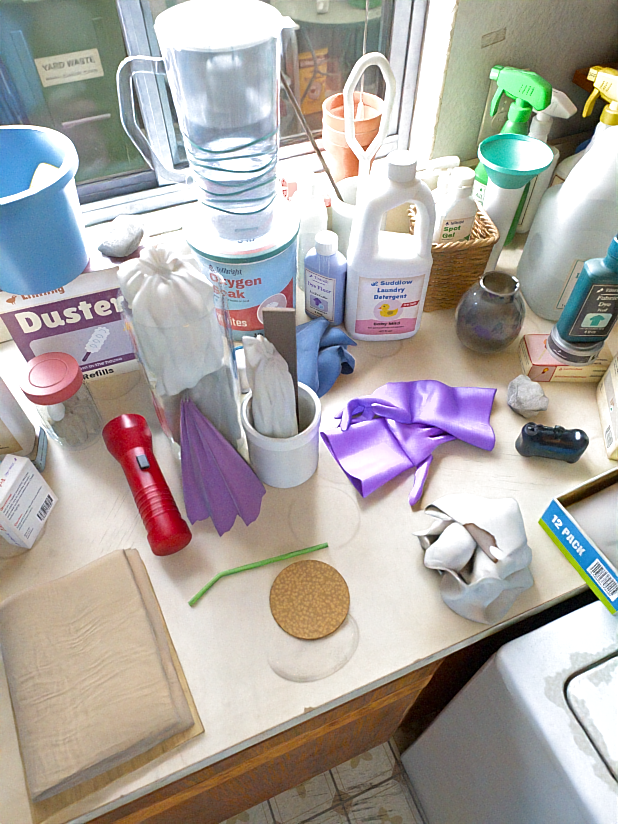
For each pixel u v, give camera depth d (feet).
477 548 2.065
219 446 2.114
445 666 2.839
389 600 2.091
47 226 2.024
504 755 2.263
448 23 2.699
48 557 2.213
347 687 1.914
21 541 2.184
